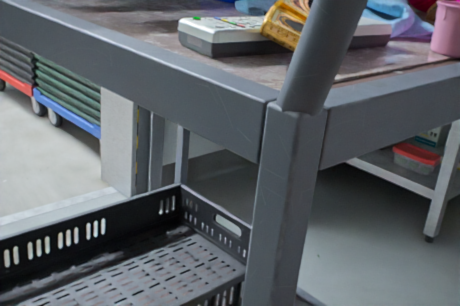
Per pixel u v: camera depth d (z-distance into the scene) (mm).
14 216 1829
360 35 479
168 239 1384
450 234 2015
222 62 386
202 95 326
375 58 453
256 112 296
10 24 506
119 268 1250
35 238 1179
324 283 1653
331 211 2091
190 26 406
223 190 2165
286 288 324
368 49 488
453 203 2265
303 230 315
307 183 300
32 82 2624
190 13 578
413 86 352
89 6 555
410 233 1992
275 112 285
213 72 334
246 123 303
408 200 2248
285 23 400
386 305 1583
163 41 432
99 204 1963
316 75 266
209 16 572
